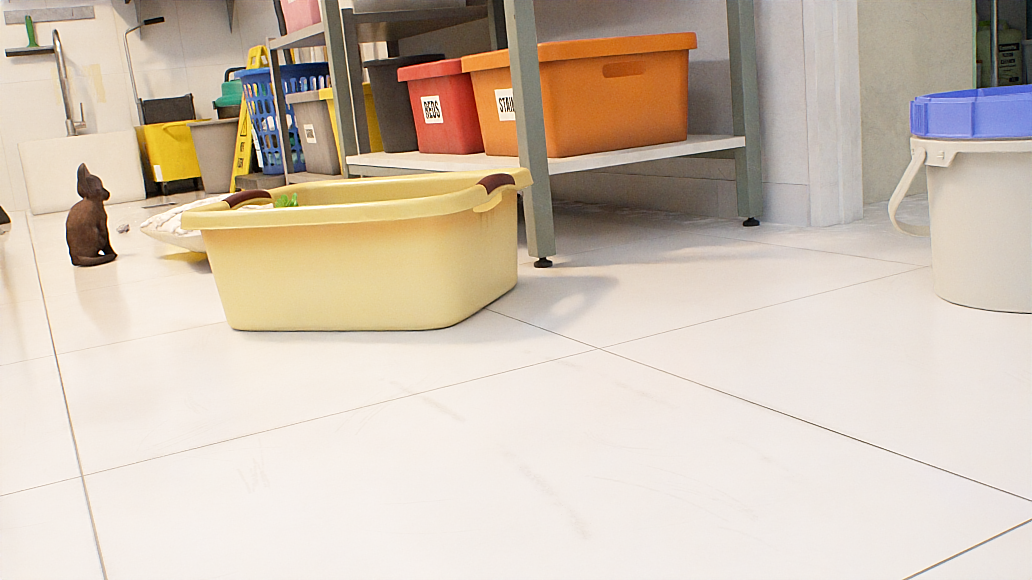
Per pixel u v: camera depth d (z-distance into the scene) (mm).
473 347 1287
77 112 4622
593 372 1125
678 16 2198
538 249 1776
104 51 4639
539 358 1205
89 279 2205
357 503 823
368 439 977
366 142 2790
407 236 1355
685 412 963
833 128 1903
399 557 718
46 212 4182
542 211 1768
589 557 690
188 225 1454
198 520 819
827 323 1231
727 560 666
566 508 774
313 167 3448
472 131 2236
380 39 3540
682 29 2194
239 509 834
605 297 1502
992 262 1190
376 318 1413
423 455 919
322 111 3210
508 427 972
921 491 738
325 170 3325
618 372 1116
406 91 2544
